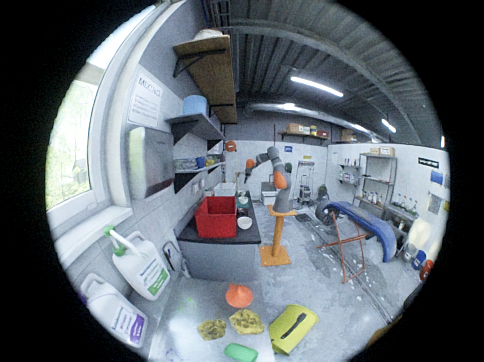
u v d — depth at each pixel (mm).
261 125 3580
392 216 1278
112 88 197
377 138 3801
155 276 291
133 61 183
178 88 667
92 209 205
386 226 697
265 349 130
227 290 417
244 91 3218
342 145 3044
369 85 1291
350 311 459
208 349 115
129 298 175
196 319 242
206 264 844
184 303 305
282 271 1350
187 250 802
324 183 4156
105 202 305
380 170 1705
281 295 978
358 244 1514
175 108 709
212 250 807
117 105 244
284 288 1073
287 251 1744
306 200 3644
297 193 4175
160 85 450
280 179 1325
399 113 1305
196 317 252
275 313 752
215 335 179
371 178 1789
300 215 3002
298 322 404
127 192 363
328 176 3929
